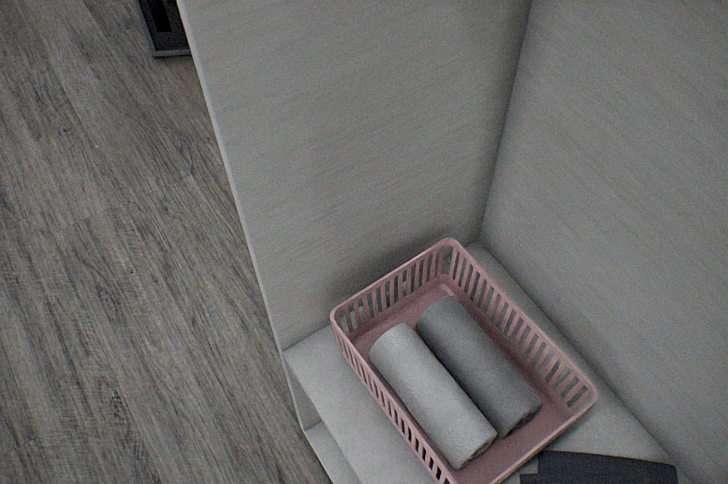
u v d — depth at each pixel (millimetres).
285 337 984
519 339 950
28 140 1904
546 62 760
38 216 1751
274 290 871
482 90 807
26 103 1989
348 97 680
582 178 800
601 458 909
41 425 1434
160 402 1460
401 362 922
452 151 870
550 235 921
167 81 2035
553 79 763
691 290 724
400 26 648
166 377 1492
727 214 633
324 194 778
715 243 663
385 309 1009
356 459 917
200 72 563
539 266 986
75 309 1593
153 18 2007
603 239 820
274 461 1385
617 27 645
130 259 1671
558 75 752
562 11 700
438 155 858
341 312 1029
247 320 1571
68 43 2141
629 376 910
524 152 883
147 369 1504
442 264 1094
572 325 981
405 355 925
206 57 547
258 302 1598
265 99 617
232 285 1625
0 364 1515
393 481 900
